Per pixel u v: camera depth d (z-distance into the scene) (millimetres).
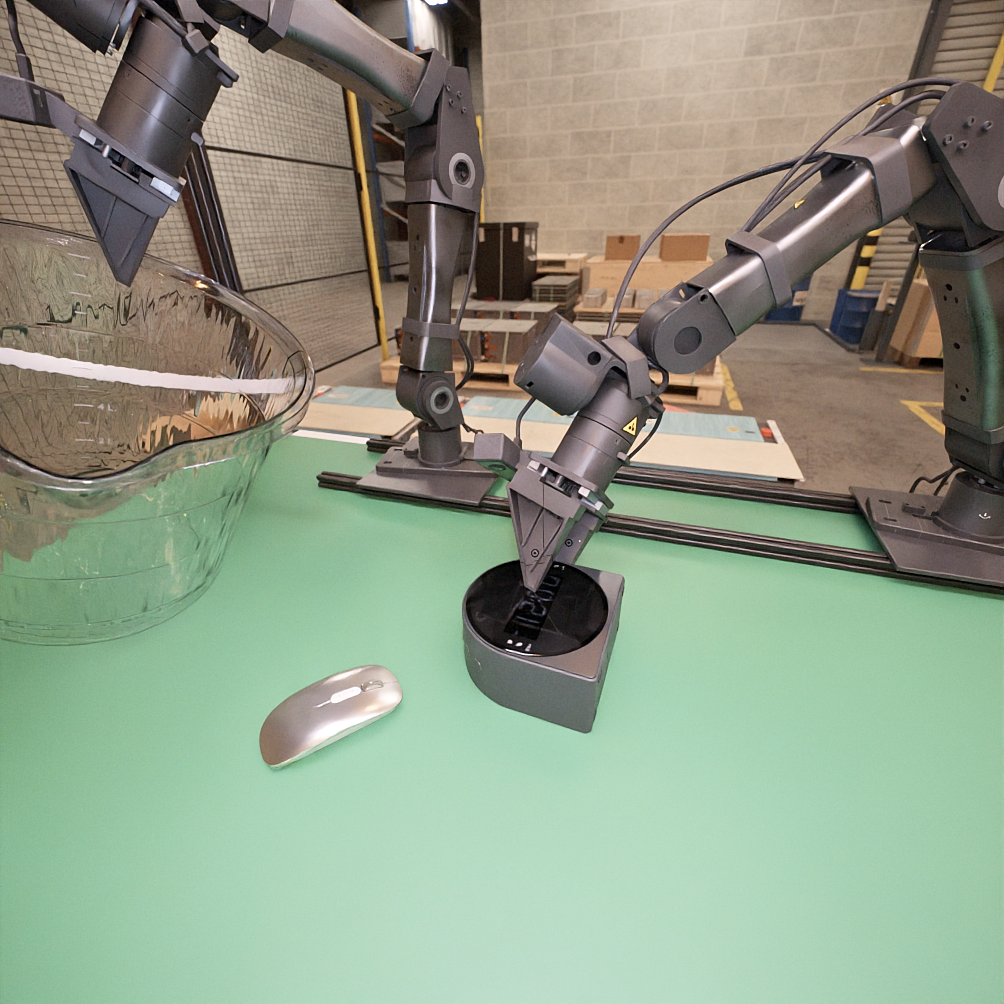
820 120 5061
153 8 364
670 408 2047
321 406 1911
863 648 454
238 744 382
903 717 391
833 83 4905
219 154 6672
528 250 5207
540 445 1540
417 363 638
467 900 291
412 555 594
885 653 448
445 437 701
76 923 285
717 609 503
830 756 364
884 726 385
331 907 290
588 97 5515
